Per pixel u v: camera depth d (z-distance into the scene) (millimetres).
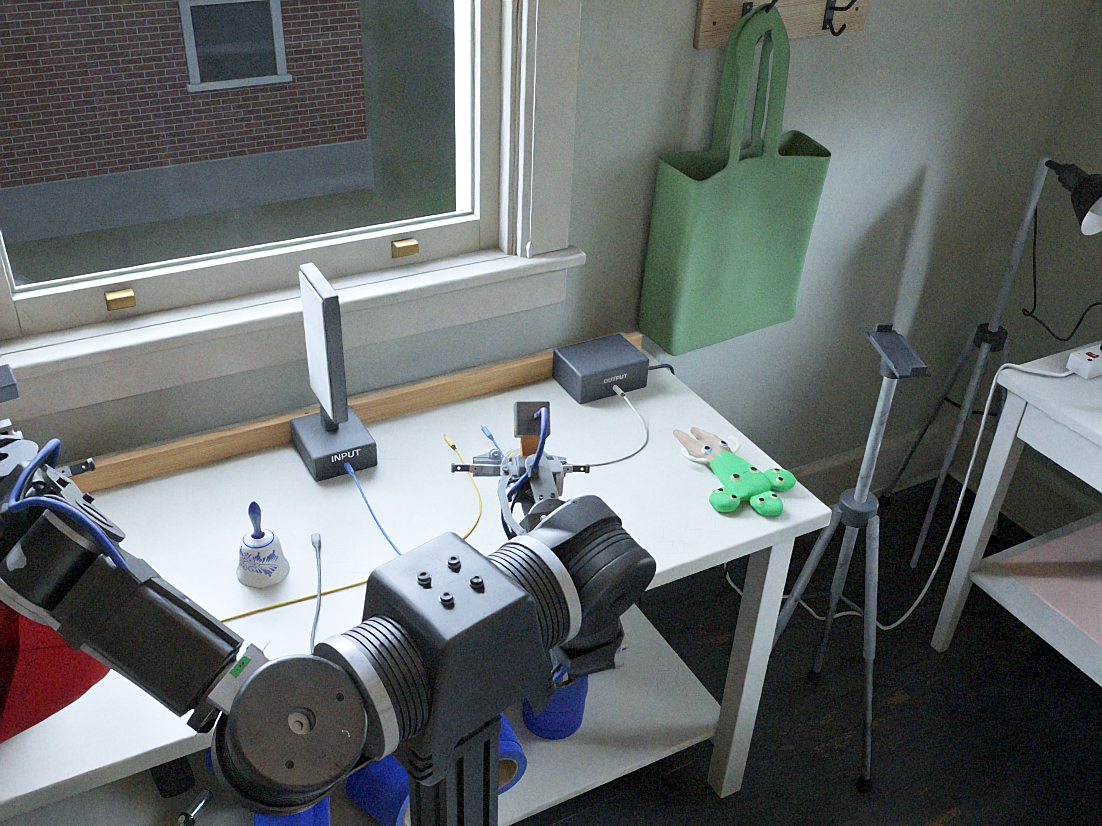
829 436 2815
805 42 2110
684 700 2190
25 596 780
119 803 1936
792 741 2303
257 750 759
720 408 2549
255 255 1845
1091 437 1991
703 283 2165
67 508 782
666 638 2540
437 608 841
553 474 1264
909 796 2200
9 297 1675
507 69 1849
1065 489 2803
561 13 1808
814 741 2306
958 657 2528
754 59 2072
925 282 2676
